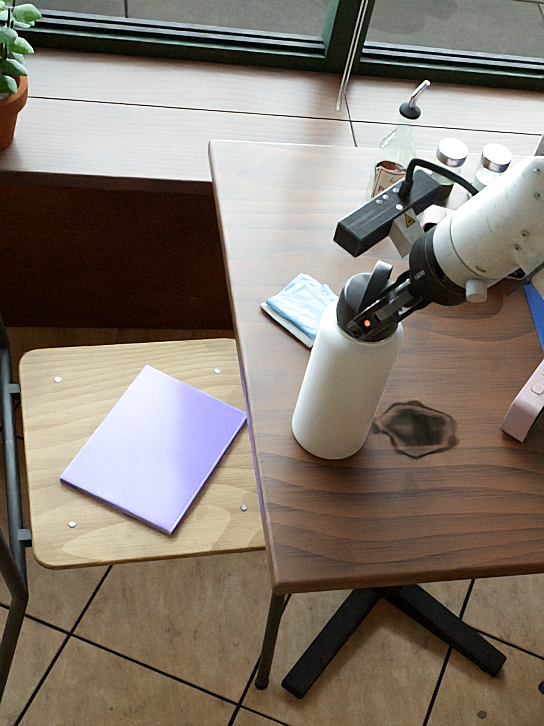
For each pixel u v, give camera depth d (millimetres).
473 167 1721
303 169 1621
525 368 1504
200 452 1626
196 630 1958
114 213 1958
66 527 1515
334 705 1942
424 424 1404
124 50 1841
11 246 1974
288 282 1486
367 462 1349
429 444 1388
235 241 1504
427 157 1707
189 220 2006
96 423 1622
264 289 1468
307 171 1620
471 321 1529
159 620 1951
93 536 1517
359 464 1344
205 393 1690
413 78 2003
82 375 1664
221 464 1635
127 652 1904
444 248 1018
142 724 1840
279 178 1597
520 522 1355
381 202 1074
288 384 1387
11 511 1524
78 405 1632
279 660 1965
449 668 2039
